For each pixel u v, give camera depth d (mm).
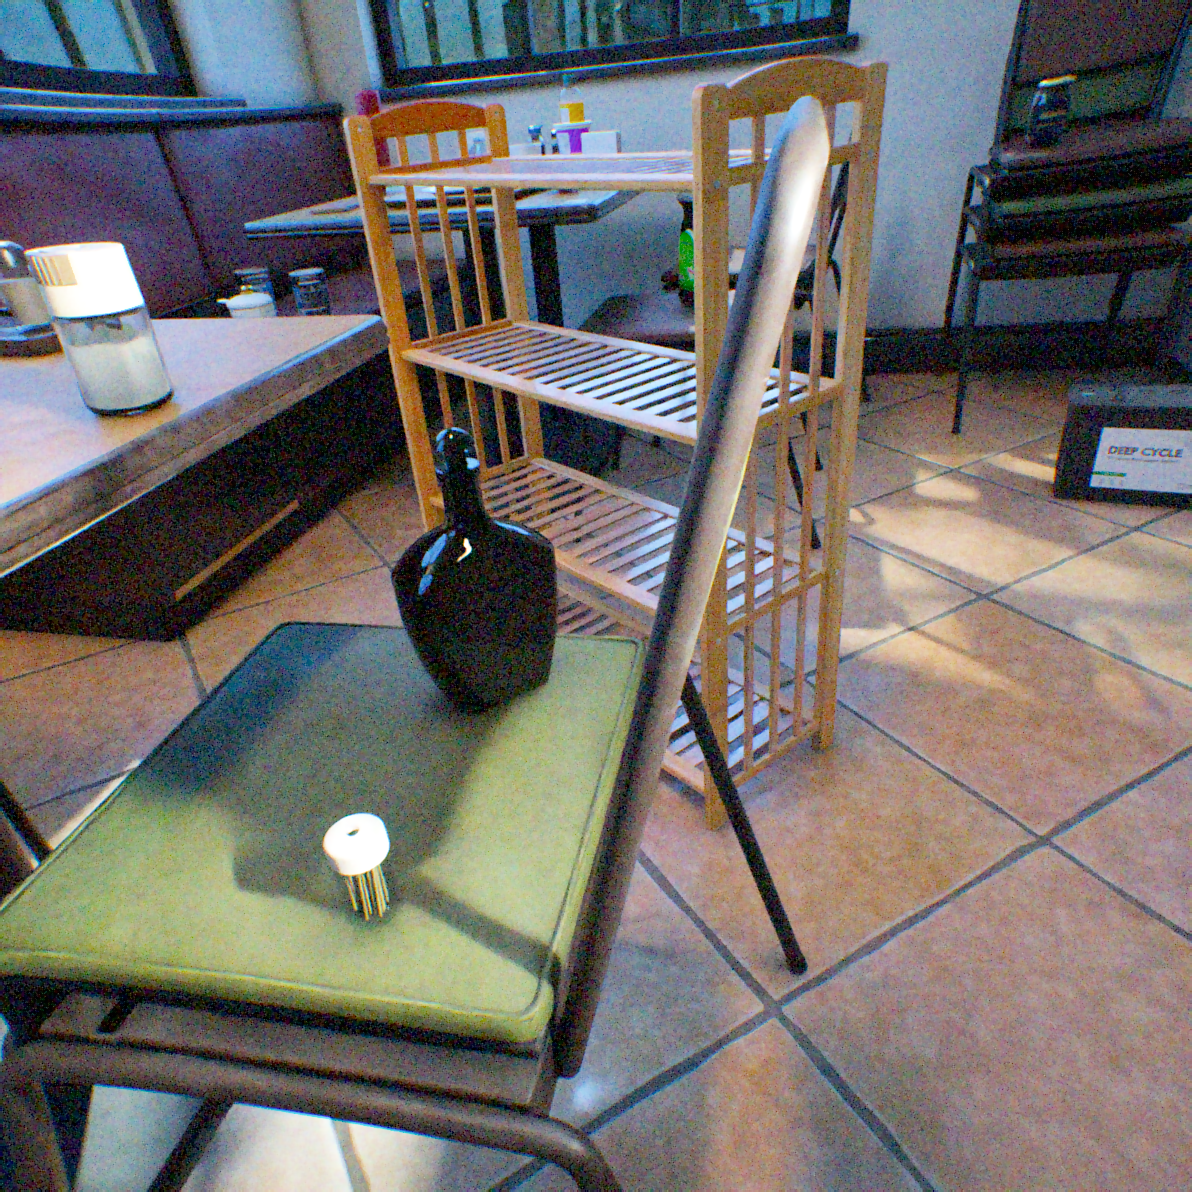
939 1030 939
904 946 1029
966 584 1721
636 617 1717
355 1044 517
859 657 1537
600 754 659
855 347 1040
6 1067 541
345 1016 505
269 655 814
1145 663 1457
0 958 551
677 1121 879
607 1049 949
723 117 794
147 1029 539
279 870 577
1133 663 1462
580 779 633
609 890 435
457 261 3010
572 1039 505
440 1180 852
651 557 1935
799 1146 851
